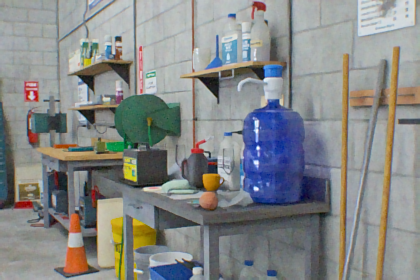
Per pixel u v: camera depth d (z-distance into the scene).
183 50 3.517
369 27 1.951
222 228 1.994
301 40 2.339
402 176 1.839
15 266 4.139
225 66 2.573
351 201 2.078
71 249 3.948
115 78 4.972
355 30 2.026
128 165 2.839
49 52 7.428
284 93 2.473
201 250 3.169
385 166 1.741
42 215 6.203
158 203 2.320
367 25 1.960
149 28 4.092
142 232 3.761
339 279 1.985
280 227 2.119
